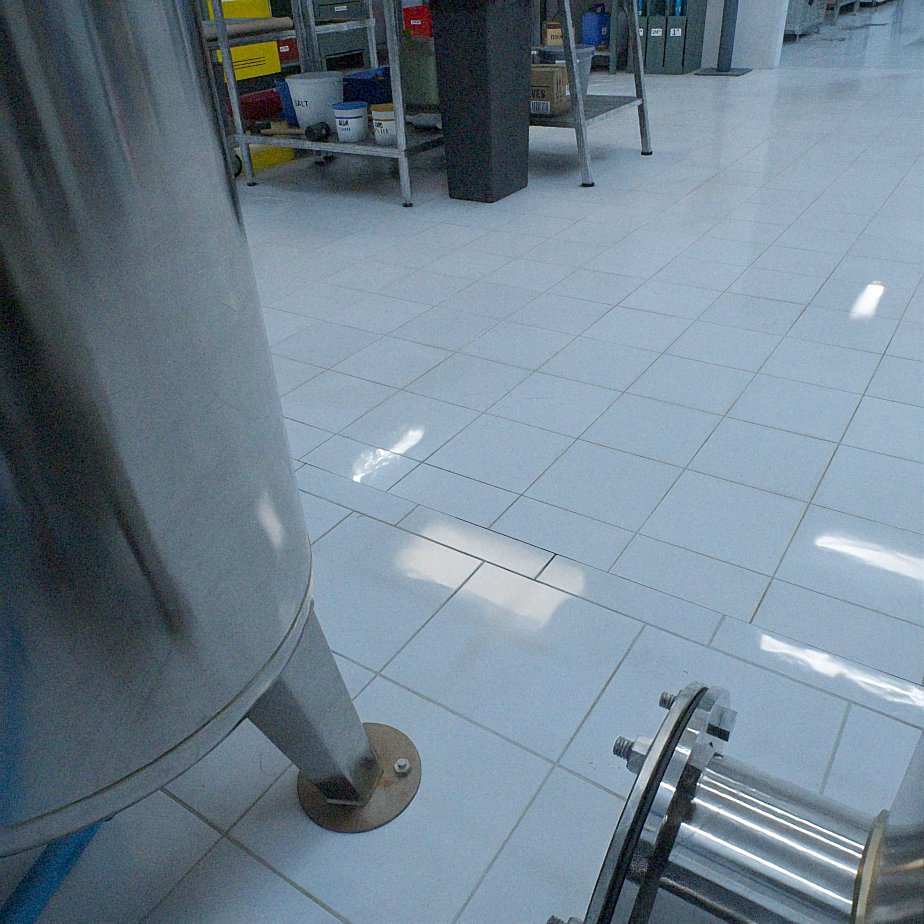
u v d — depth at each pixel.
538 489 1.333
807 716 0.740
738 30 5.240
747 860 0.271
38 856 0.662
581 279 2.153
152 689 0.435
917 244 2.252
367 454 1.454
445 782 0.701
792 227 2.437
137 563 0.400
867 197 2.665
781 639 0.822
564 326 1.895
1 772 0.403
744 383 1.610
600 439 1.457
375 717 0.765
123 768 0.442
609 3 5.603
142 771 0.451
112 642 0.405
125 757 0.440
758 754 0.709
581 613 0.869
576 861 0.635
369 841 0.658
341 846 0.656
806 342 1.755
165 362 0.383
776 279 2.080
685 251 2.301
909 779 0.235
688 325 1.863
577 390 1.621
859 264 2.142
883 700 0.751
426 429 1.519
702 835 0.279
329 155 3.586
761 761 0.703
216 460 0.431
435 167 3.354
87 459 0.361
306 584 0.572
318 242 2.553
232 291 0.433
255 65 5.433
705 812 0.285
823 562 1.144
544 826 0.661
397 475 1.390
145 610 0.413
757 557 1.160
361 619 0.879
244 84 5.464
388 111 2.739
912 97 4.147
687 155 3.307
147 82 0.345
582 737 0.734
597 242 2.411
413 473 1.393
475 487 1.347
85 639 0.394
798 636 1.026
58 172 0.314
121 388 0.364
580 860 0.635
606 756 0.715
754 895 0.264
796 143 3.391
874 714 0.739
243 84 5.457
